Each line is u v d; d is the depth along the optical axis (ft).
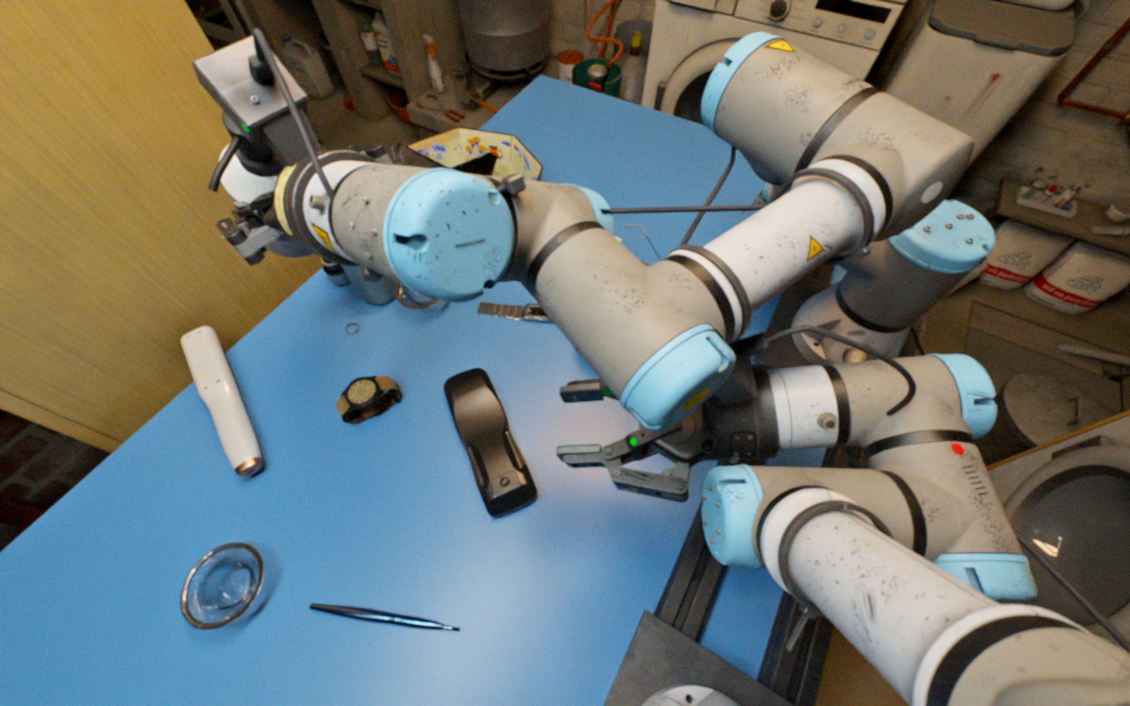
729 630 1.605
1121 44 4.438
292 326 2.306
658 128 3.137
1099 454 3.095
